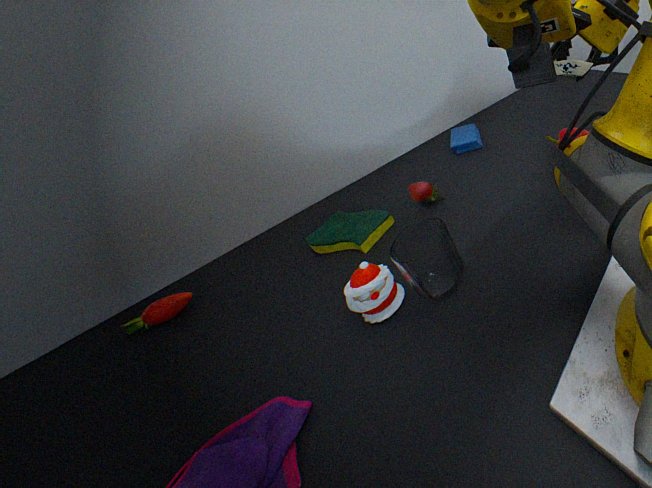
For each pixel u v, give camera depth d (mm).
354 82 559
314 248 424
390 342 317
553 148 663
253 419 261
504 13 230
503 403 265
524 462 232
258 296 375
